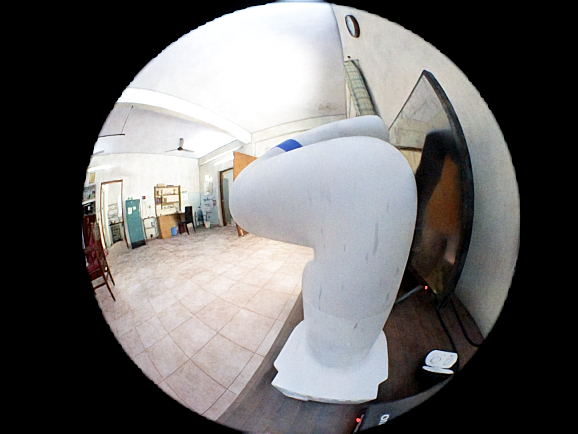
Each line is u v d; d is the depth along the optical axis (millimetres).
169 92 698
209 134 2834
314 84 1618
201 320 623
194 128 2247
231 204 113
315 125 2910
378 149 52
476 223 121
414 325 145
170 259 1534
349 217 54
